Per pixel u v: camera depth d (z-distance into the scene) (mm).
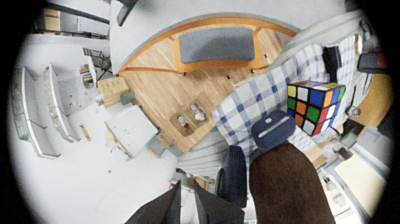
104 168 418
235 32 295
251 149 126
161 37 100
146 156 1199
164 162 1467
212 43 390
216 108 109
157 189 969
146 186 848
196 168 215
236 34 303
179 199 51
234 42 348
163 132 1514
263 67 401
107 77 783
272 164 66
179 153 1640
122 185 525
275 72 55
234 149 115
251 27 338
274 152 77
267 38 348
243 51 370
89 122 397
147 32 74
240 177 72
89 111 413
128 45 88
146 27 65
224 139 127
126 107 1193
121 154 787
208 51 434
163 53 714
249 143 119
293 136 86
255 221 389
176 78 891
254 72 605
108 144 639
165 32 87
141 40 84
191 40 397
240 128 107
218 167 185
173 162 1659
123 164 736
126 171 719
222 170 96
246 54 377
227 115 103
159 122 1385
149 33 76
